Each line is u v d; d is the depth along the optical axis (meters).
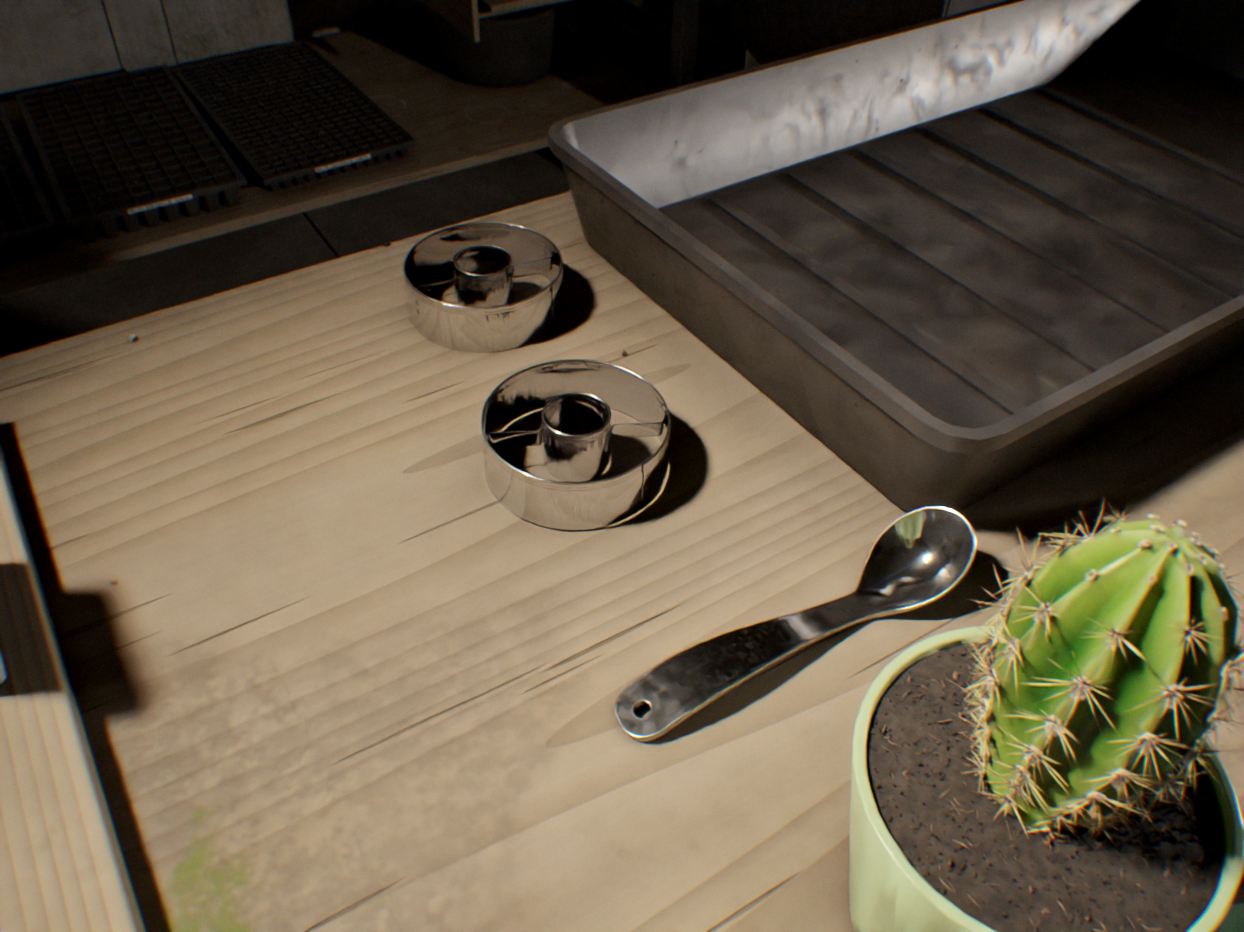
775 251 0.555
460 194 2.194
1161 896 0.229
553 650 0.366
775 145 0.611
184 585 0.384
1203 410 0.470
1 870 0.287
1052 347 0.498
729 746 0.340
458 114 2.022
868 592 0.384
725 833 0.318
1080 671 0.203
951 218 0.585
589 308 0.518
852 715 0.349
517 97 2.083
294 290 0.524
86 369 0.475
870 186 0.609
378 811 0.320
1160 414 0.467
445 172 1.883
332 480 0.426
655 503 0.420
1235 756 0.340
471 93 2.092
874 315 0.511
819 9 1.703
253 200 1.768
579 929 0.295
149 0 2.101
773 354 0.439
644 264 0.505
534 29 2.050
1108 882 0.231
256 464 0.432
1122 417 0.457
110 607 0.376
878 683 0.268
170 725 0.341
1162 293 0.534
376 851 0.311
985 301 0.524
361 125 1.916
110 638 0.366
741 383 0.477
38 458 0.431
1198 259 0.559
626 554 0.400
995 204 0.597
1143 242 0.567
